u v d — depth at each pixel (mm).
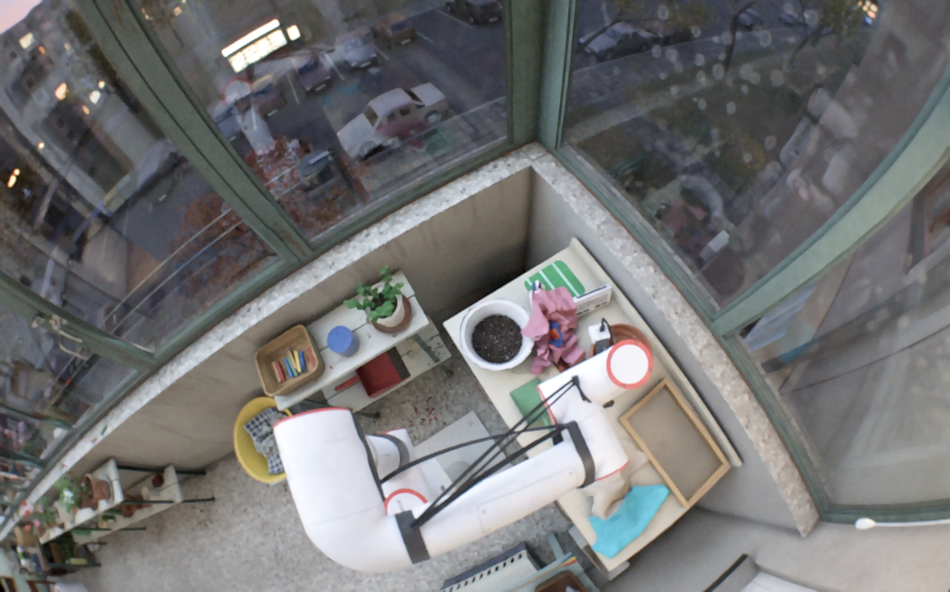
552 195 1115
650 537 726
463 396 1728
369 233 985
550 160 1050
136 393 806
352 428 429
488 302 1005
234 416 1305
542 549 1351
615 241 910
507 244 1476
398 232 977
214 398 1100
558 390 483
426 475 873
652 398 906
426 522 364
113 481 810
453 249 1271
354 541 321
